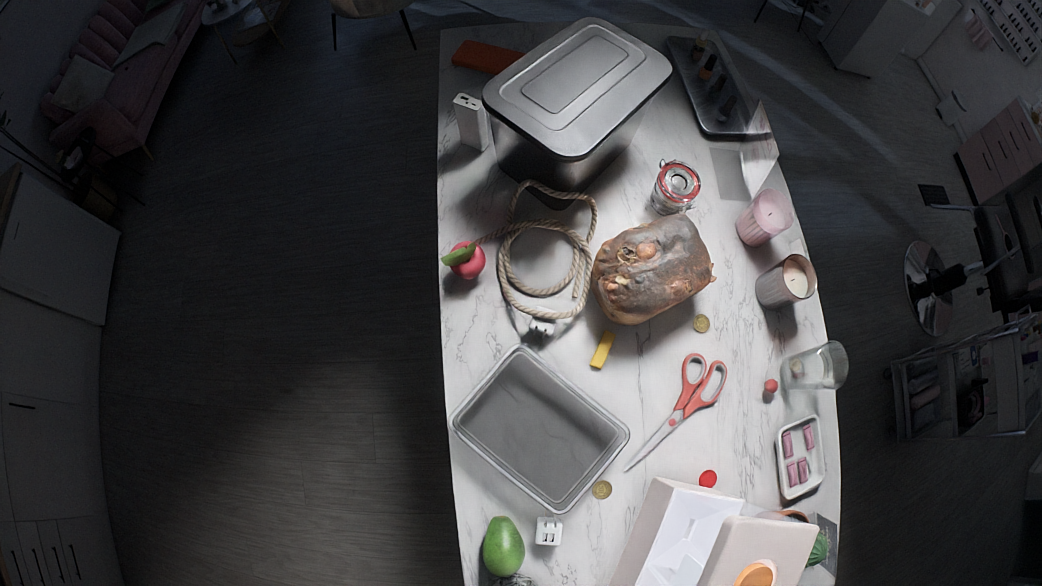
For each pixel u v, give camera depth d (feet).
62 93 3.720
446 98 2.332
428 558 3.991
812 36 6.831
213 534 3.883
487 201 2.110
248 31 6.133
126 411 4.361
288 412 4.521
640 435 1.746
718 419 1.755
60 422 3.209
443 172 2.167
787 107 6.026
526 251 2.025
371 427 4.496
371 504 4.194
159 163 5.819
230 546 3.851
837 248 5.174
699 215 2.085
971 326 4.651
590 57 1.704
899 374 4.215
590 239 2.016
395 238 5.237
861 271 5.053
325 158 5.656
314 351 4.774
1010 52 3.385
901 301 4.878
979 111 5.232
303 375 4.676
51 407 3.090
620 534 1.597
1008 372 2.072
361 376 4.687
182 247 5.246
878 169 5.687
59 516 2.460
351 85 6.114
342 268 5.115
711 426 1.746
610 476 1.689
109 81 4.794
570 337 1.893
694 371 1.832
